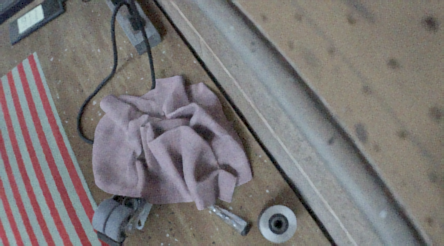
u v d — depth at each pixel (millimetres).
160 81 479
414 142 107
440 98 83
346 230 333
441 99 83
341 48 120
